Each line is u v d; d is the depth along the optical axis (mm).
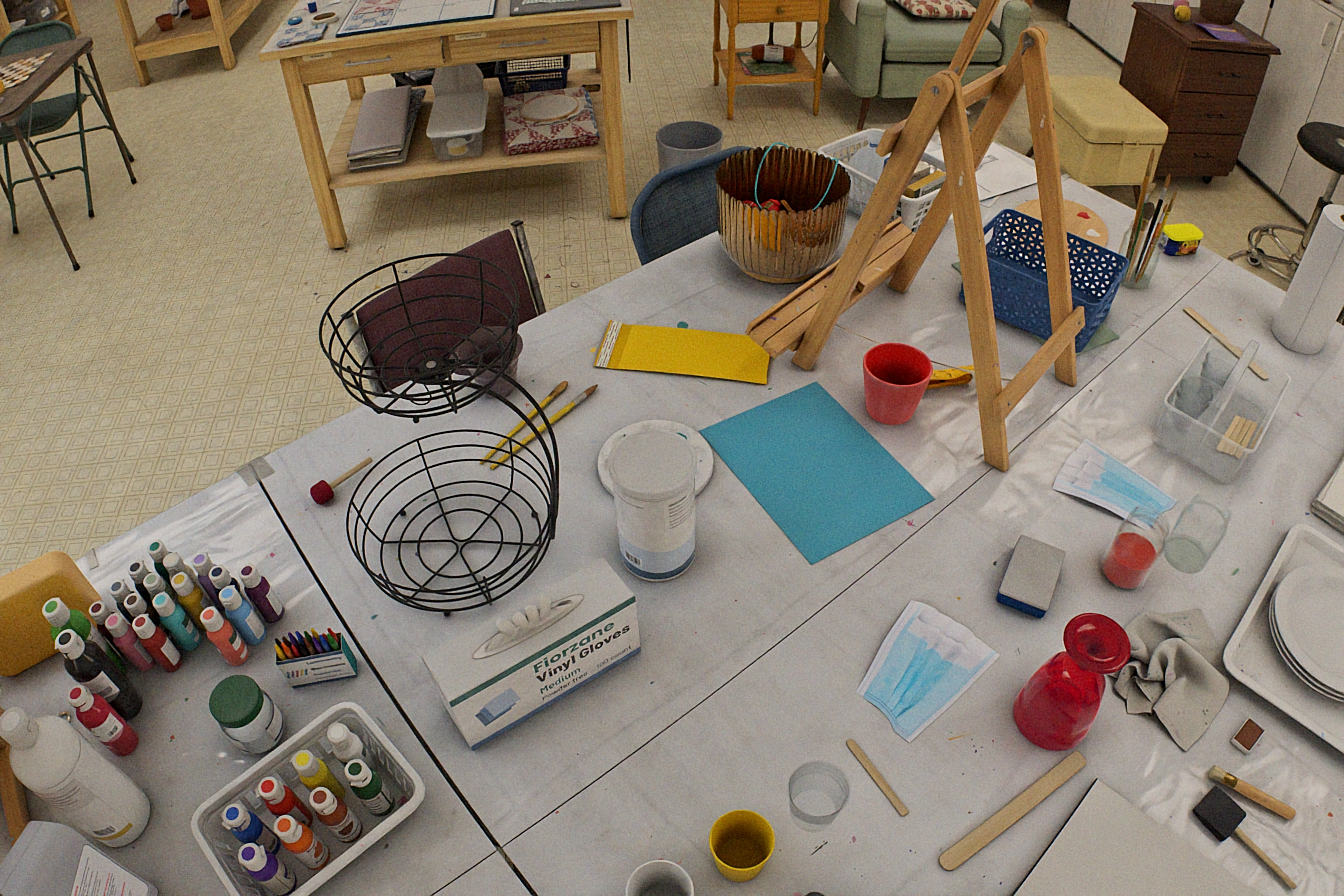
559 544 1228
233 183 3487
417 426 1393
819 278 1521
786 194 1763
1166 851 881
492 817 938
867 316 1605
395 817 873
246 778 892
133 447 2343
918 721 1030
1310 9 2999
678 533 1124
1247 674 1050
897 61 3574
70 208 3415
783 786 973
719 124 3773
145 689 1026
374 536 1201
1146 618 1120
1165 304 1655
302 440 1367
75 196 3496
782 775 984
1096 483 1296
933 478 1320
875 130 1913
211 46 4383
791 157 1708
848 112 3888
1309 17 3016
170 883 843
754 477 1320
